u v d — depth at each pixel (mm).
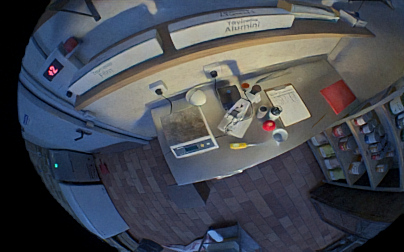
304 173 1357
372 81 764
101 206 539
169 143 660
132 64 246
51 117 243
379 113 754
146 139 1491
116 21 261
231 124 732
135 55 229
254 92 626
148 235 580
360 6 490
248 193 1249
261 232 855
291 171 1388
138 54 232
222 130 797
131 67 252
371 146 607
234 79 932
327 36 366
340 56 1019
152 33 227
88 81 198
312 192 1129
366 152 620
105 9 189
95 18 187
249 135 783
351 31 409
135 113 854
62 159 501
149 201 1057
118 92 581
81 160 868
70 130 452
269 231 856
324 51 1043
